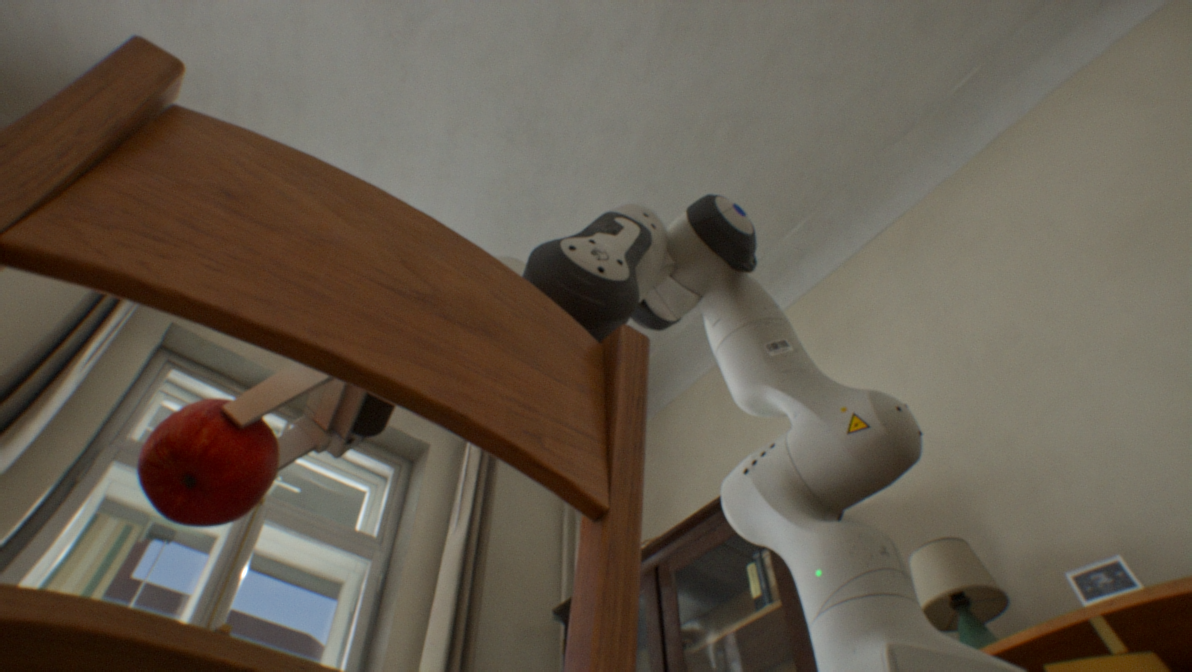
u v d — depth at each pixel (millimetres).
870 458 743
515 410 376
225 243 325
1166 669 1017
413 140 2852
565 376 437
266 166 380
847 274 3014
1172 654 1384
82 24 2542
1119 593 1495
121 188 320
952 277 2543
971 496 2075
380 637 2706
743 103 2777
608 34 2596
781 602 1974
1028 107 2629
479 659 2838
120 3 2494
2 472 2059
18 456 2217
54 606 484
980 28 2597
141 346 2710
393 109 2766
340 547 2877
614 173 2962
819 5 2540
